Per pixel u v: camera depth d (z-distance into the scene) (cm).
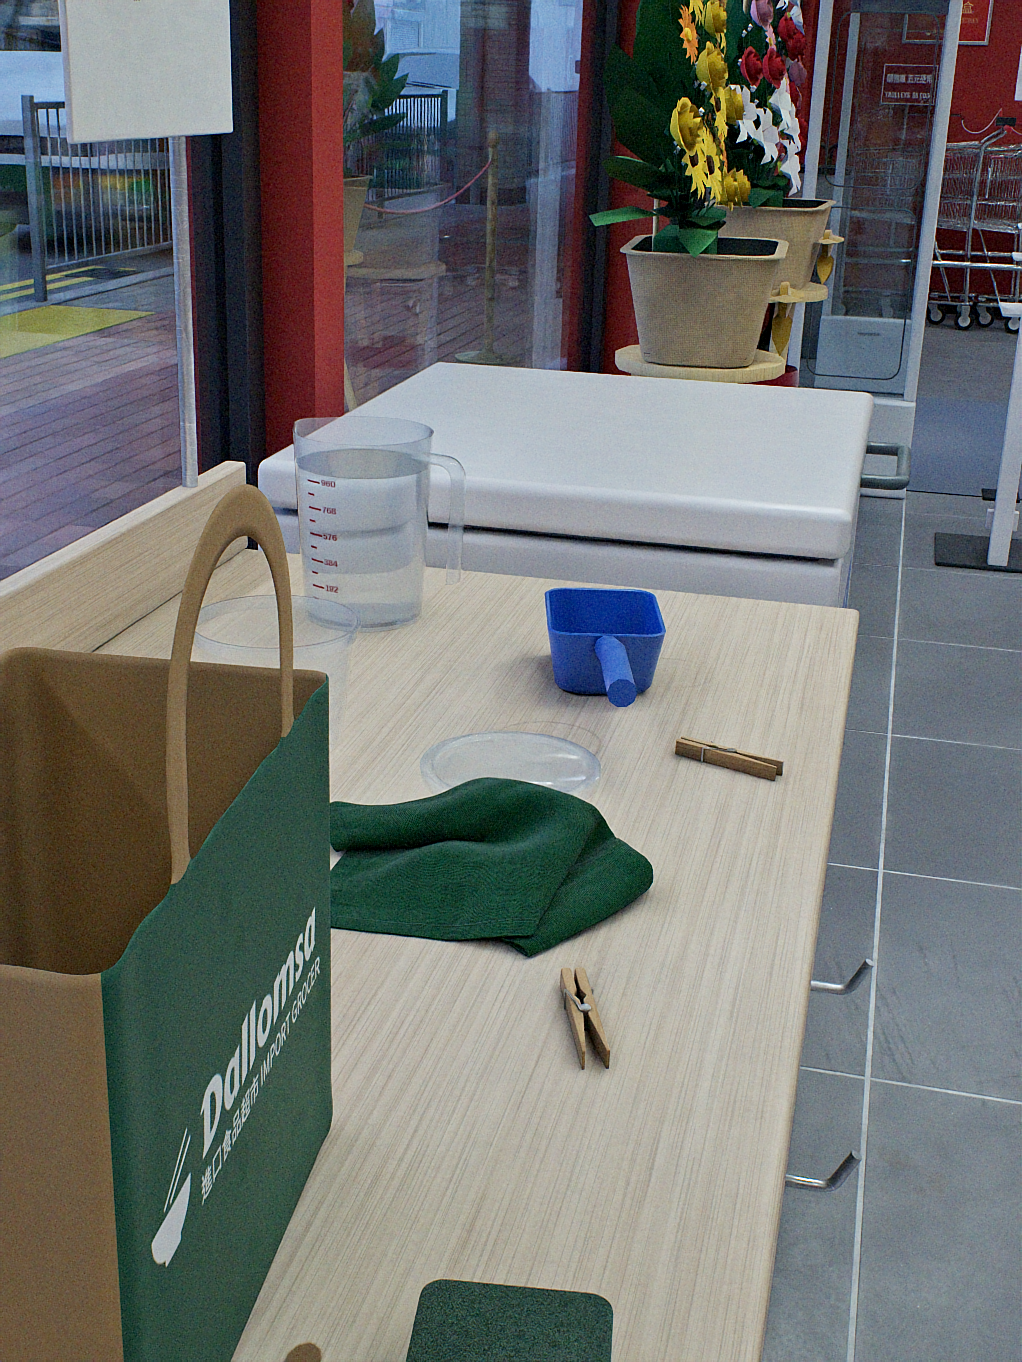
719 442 165.1
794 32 334.4
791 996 79.5
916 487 524.4
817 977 237.2
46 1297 45.0
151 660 63.2
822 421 176.8
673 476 150.5
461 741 108.4
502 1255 61.6
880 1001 231.6
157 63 123.0
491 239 714.4
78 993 41.3
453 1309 54.3
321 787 62.1
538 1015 77.3
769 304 789.0
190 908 47.7
